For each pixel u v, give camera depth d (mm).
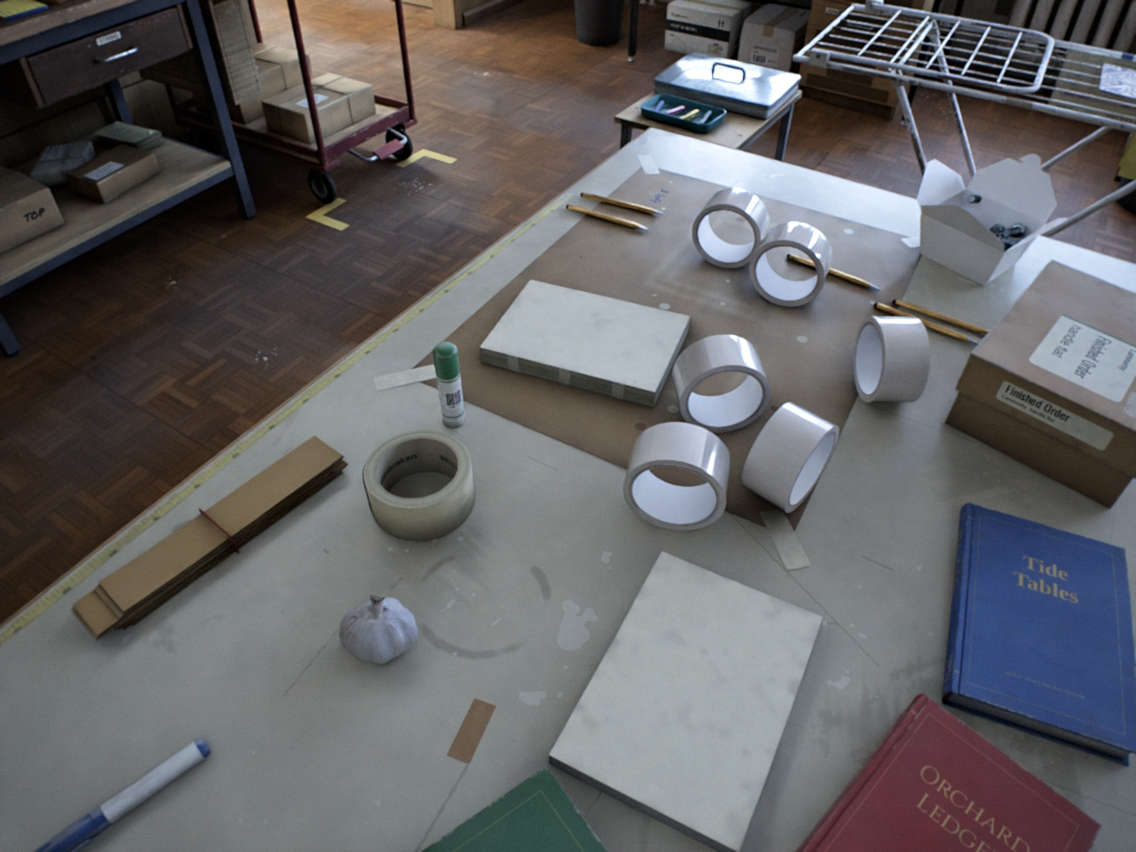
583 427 841
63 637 651
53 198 2149
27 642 647
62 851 517
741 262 1050
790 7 3673
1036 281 876
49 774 567
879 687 626
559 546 728
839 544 731
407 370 906
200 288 2352
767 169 1282
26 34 1796
